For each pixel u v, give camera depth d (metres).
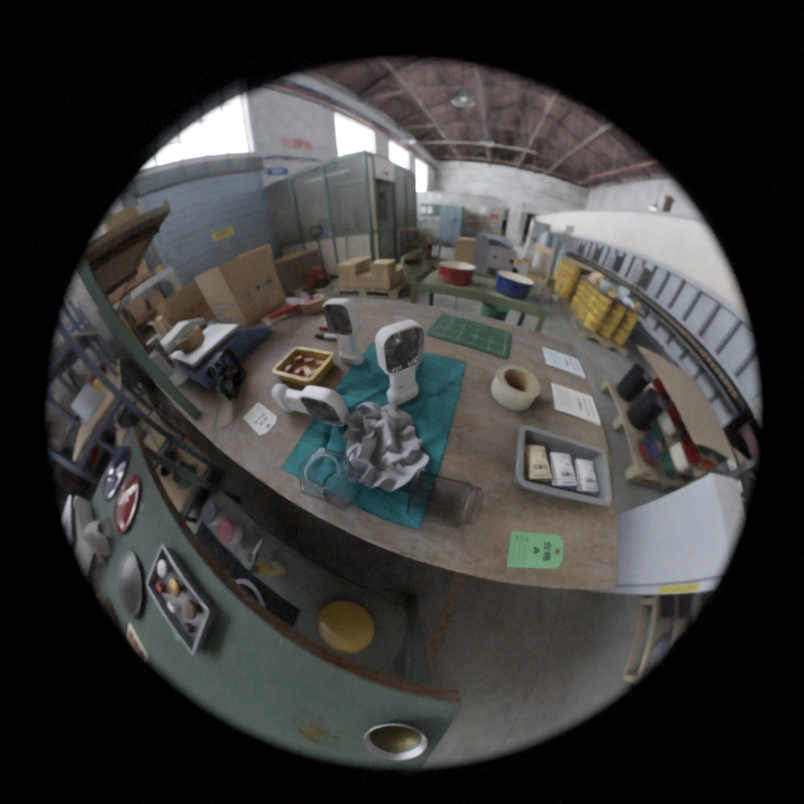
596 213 2.766
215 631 0.136
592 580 0.189
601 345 2.195
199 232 1.603
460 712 0.308
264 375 0.514
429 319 0.665
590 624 0.491
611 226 2.331
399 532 0.280
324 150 2.528
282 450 0.368
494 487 0.317
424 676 0.185
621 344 2.021
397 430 0.387
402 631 0.535
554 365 0.511
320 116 1.555
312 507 0.302
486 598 0.737
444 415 0.411
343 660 0.164
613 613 0.476
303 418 0.416
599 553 0.214
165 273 0.914
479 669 0.482
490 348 0.554
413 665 0.218
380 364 0.348
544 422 0.394
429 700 0.108
